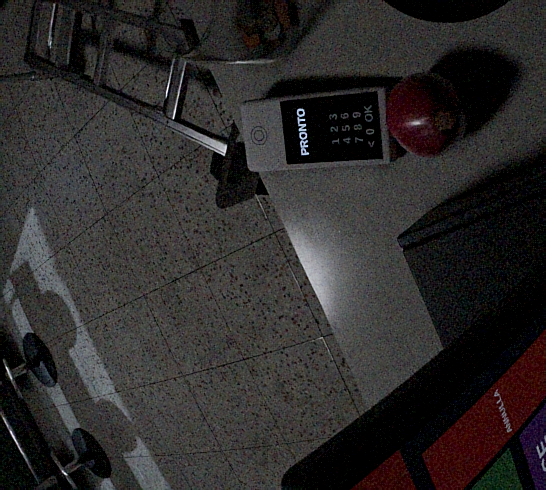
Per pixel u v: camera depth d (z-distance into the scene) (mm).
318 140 522
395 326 571
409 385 187
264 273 1866
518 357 203
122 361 2503
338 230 577
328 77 533
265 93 579
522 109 438
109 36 1621
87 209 2325
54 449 3342
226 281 1974
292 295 1827
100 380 2676
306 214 594
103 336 2533
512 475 189
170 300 2175
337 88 531
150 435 2567
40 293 2781
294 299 1827
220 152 1478
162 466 2601
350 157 515
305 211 593
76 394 2881
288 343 1895
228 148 1230
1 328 3241
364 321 591
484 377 192
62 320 2721
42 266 2688
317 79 540
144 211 2115
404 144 452
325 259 596
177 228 2038
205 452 2356
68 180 2352
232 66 592
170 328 2226
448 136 423
